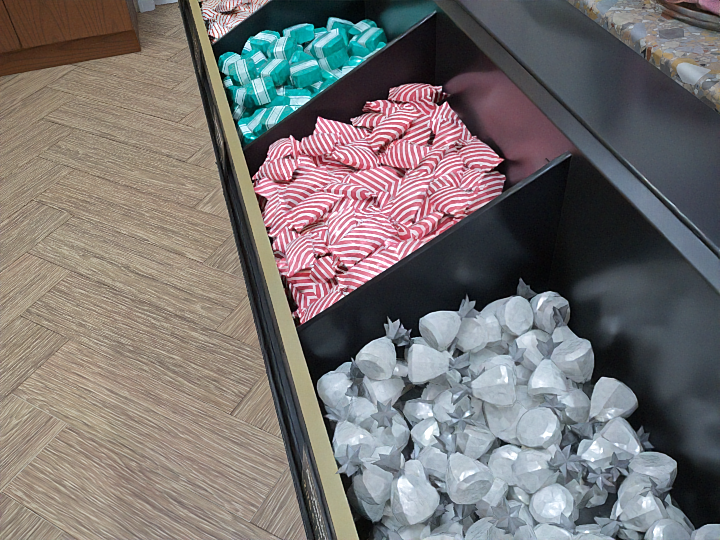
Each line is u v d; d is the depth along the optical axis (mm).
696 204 324
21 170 2095
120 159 2107
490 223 402
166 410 1408
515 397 363
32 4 2416
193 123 2239
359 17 744
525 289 425
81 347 1548
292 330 412
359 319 425
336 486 336
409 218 457
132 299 1653
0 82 2539
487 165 476
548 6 497
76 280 1714
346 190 493
